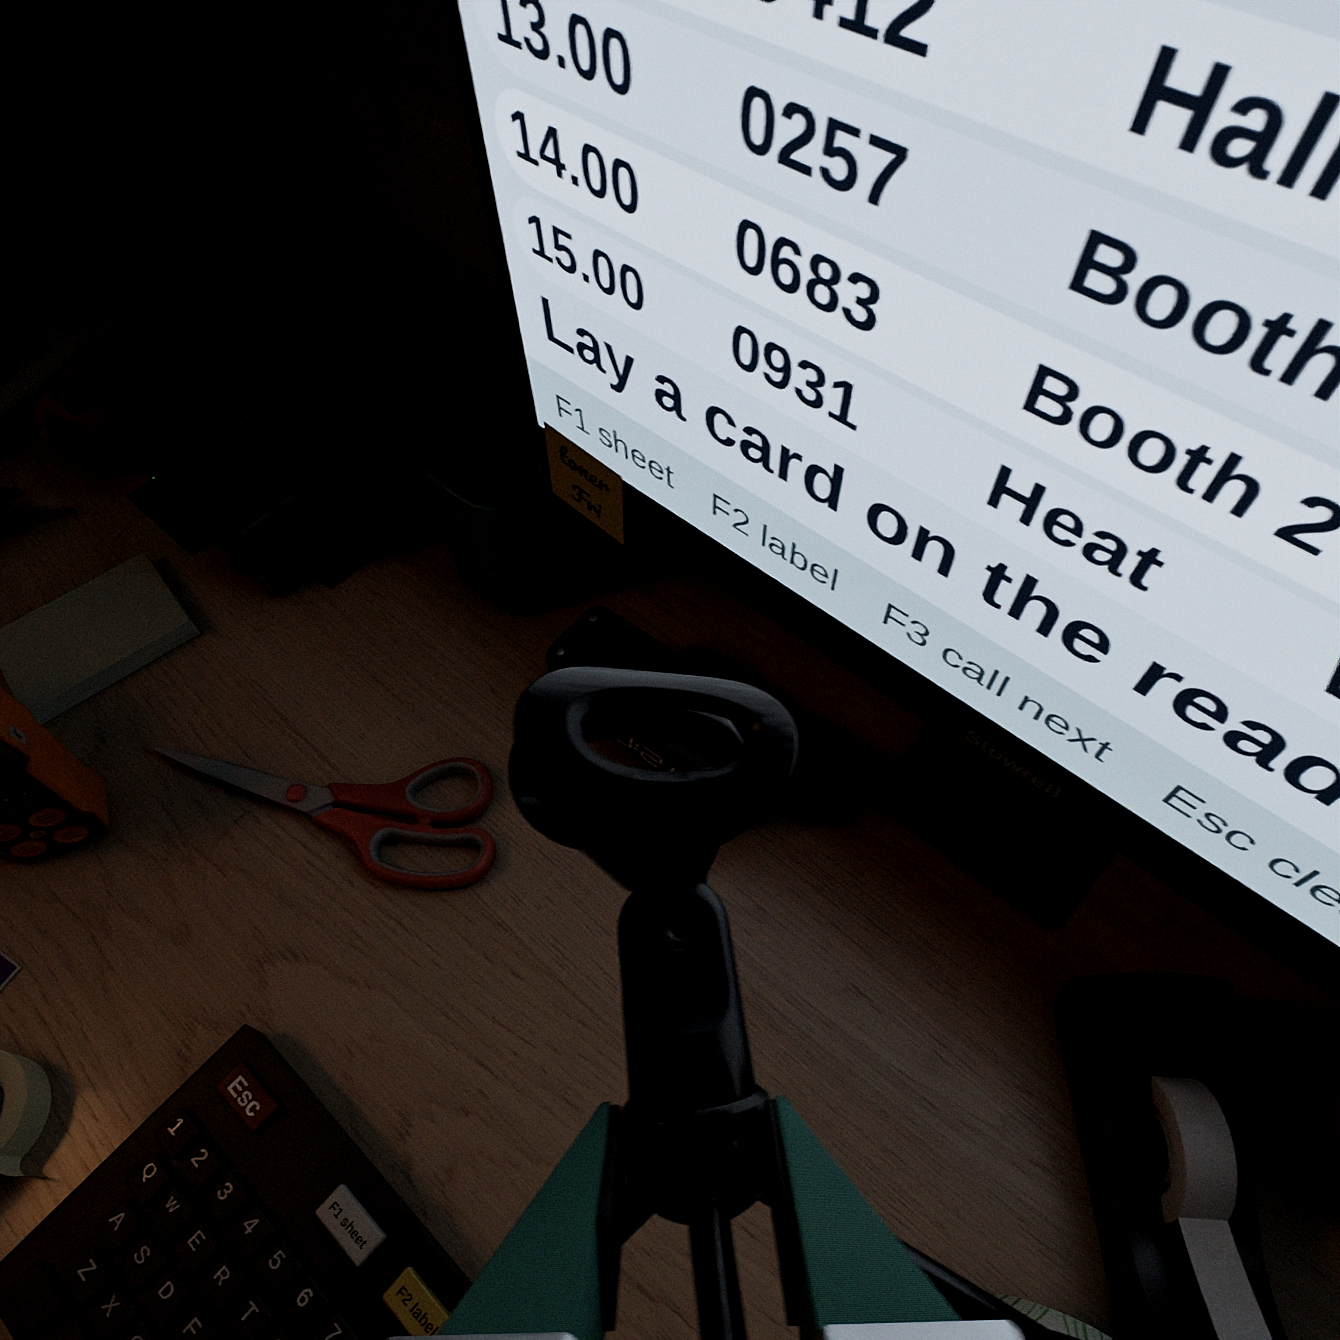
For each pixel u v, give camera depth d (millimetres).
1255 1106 427
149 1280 391
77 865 511
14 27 802
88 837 511
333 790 517
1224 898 327
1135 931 471
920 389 268
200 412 510
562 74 283
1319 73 161
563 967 472
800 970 467
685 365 335
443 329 576
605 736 222
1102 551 262
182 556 624
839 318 271
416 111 606
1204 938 468
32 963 483
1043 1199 411
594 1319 145
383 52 641
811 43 221
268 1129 419
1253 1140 420
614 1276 158
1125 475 241
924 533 307
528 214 340
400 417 593
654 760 500
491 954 477
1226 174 181
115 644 569
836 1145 425
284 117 703
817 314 276
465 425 549
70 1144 437
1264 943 328
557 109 294
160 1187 407
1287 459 209
